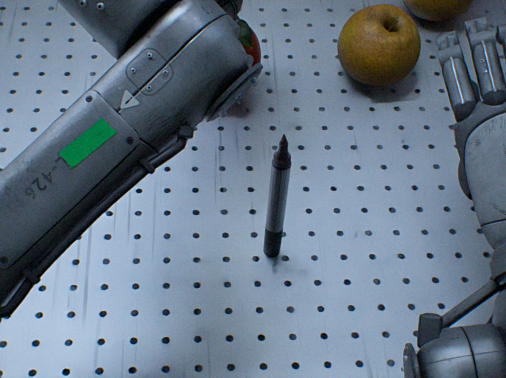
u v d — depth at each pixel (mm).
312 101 867
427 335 643
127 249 741
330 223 771
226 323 700
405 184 805
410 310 718
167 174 796
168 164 804
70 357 673
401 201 791
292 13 952
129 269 728
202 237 753
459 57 650
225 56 523
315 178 803
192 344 686
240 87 529
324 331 701
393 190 799
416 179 809
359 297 723
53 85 861
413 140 841
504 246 616
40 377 661
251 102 861
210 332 694
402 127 855
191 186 789
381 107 867
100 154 515
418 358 591
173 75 519
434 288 733
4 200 509
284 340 693
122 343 683
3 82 860
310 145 829
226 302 713
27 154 515
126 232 752
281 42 921
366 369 681
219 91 529
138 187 785
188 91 521
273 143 828
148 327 694
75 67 879
